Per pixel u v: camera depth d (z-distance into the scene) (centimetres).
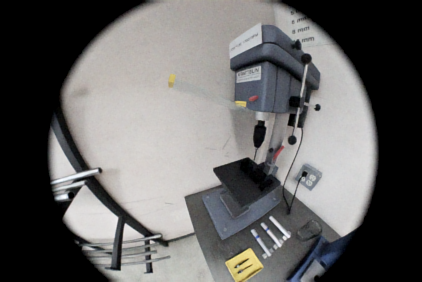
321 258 16.0
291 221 37.3
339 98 21.1
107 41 12.6
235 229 36.0
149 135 35.6
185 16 18.3
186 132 42.0
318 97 29.5
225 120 47.3
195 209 49.3
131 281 38.6
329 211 29.8
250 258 26.6
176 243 86.8
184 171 50.8
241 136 56.4
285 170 57.3
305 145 42.2
